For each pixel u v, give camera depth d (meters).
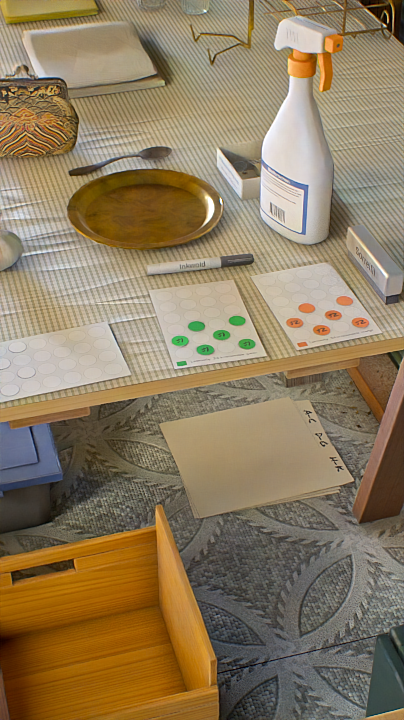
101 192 1.522
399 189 1.537
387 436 2.055
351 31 1.964
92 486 2.382
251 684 1.995
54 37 1.869
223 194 1.529
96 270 1.386
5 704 1.557
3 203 1.513
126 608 2.096
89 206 1.496
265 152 1.409
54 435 2.508
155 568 2.053
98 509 2.330
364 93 1.772
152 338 1.278
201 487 2.372
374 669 1.552
